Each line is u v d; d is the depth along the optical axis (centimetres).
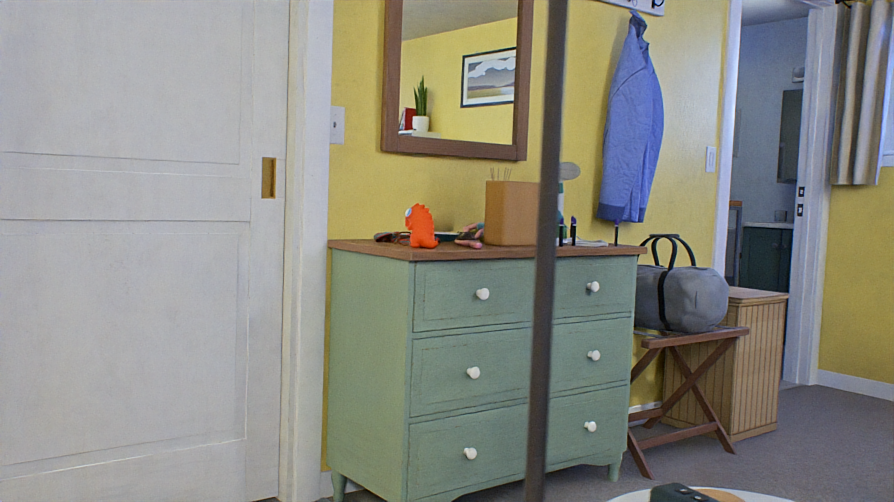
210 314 232.5
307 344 244.6
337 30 243.8
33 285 203.2
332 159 246.5
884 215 412.5
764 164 615.8
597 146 319.4
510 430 242.1
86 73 206.7
